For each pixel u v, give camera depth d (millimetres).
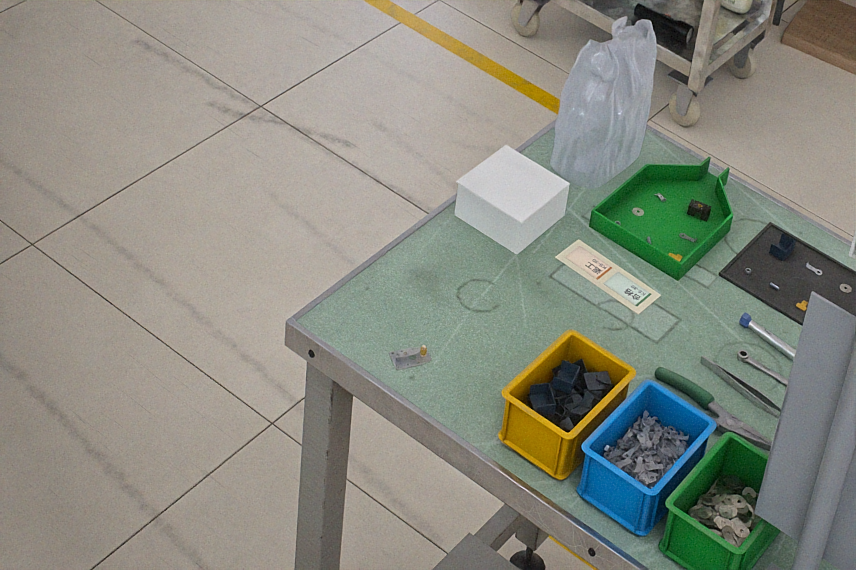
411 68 3586
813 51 3910
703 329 1868
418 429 1696
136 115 3290
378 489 2653
